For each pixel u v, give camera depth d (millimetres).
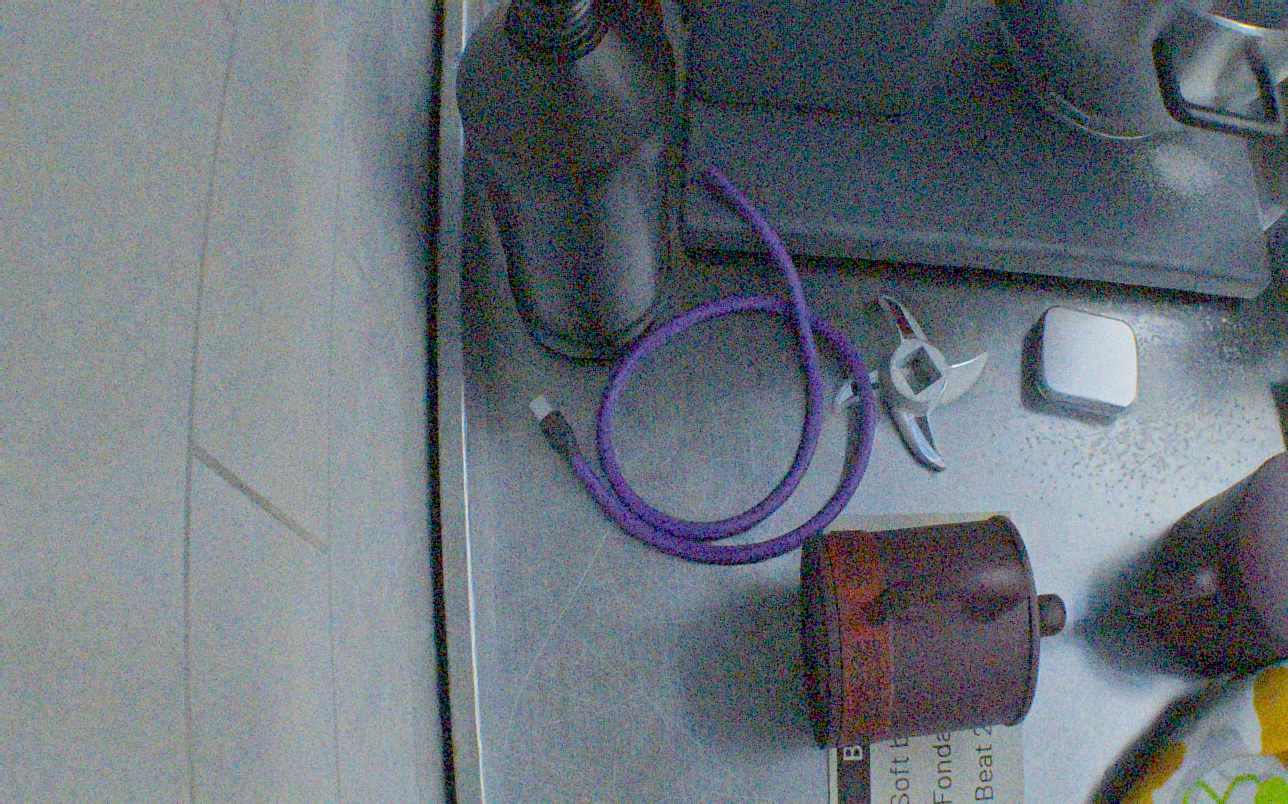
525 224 403
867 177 518
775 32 468
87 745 138
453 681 417
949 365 527
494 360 522
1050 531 502
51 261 140
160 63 182
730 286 536
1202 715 441
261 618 228
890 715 406
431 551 441
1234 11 506
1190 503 508
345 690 290
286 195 269
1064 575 496
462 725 412
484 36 356
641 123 360
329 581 287
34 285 134
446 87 500
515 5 342
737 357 525
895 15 450
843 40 470
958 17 552
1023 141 528
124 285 168
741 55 486
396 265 411
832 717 403
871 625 399
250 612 221
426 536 433
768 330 530
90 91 152
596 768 466
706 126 525
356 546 321
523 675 477
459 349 459
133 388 170
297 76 280
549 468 507
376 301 373
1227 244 516
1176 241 514
